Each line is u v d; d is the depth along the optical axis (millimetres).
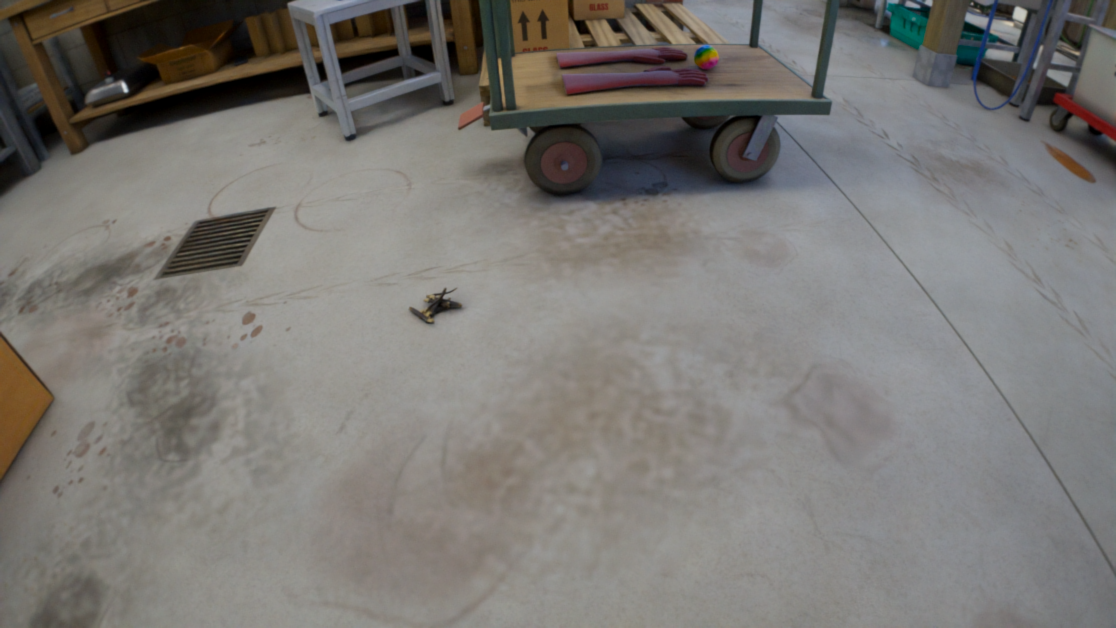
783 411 927
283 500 814
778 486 821
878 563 714
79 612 637
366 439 906
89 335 1121
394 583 721
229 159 1812
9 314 1203
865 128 1807
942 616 643
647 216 1379
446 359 1040
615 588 716
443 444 898
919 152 1678
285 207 1504
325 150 1781
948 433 869
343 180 1600
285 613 678
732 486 826
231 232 1424
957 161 1641
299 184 1605
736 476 839
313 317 1140
